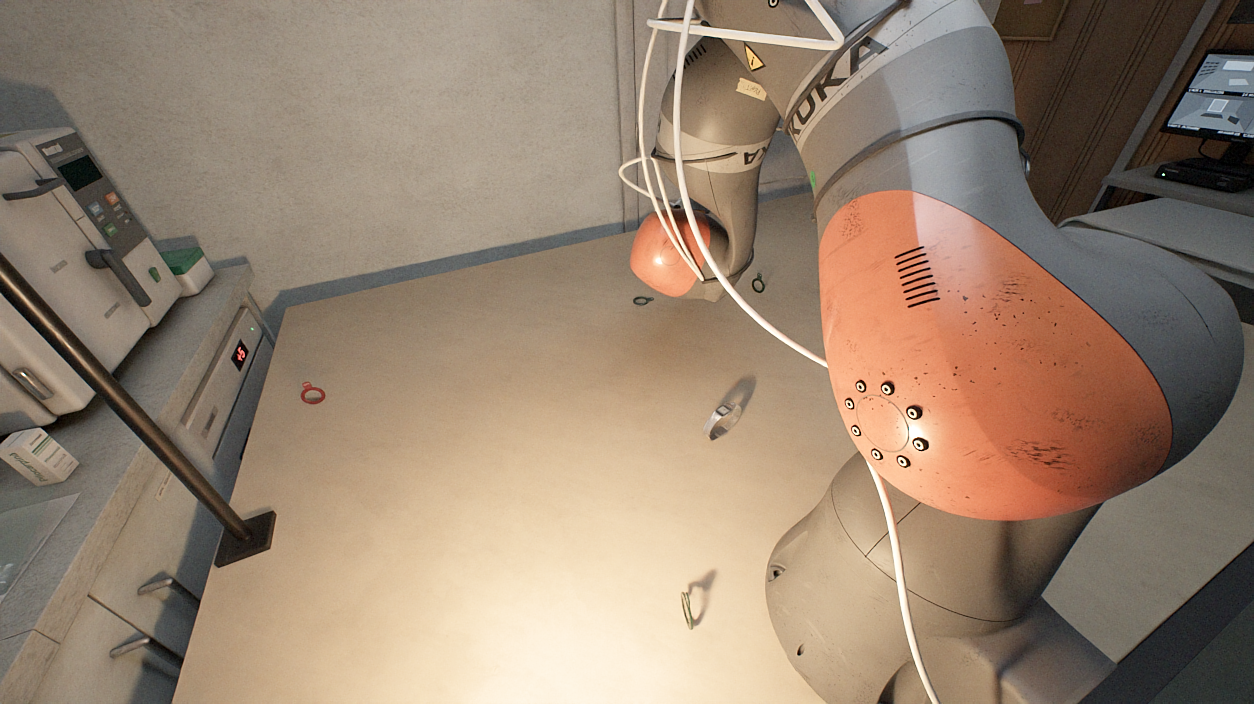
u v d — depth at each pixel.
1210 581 0.532
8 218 0.650
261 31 1.041
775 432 0.744
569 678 0.479
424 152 1.295
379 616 0.537
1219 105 1.589
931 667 0.384
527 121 1.358
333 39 1.096
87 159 0.837
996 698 0.349
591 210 1.585
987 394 0.228
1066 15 2.035
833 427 0.747
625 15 1.301
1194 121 1.651
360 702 0.469
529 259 1.323
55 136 0.779
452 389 0.866
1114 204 2.053
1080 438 0.220
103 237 0.822
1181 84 1.786
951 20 0.281
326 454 0.747
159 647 0.571
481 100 1.283
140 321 0.852
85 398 0.691
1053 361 0.222
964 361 0.233
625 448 0.730
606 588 0.552
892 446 0.265
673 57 1.437
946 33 0.279
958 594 0.349
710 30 0.323
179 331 0.921
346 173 1.248
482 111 1.298
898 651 0.392
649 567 0.571
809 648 0.458
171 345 0.880
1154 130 1.883
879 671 0.408
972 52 0.276
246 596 0.563
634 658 0.491
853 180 0.301
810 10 0.310
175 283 0.993
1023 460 0.225
